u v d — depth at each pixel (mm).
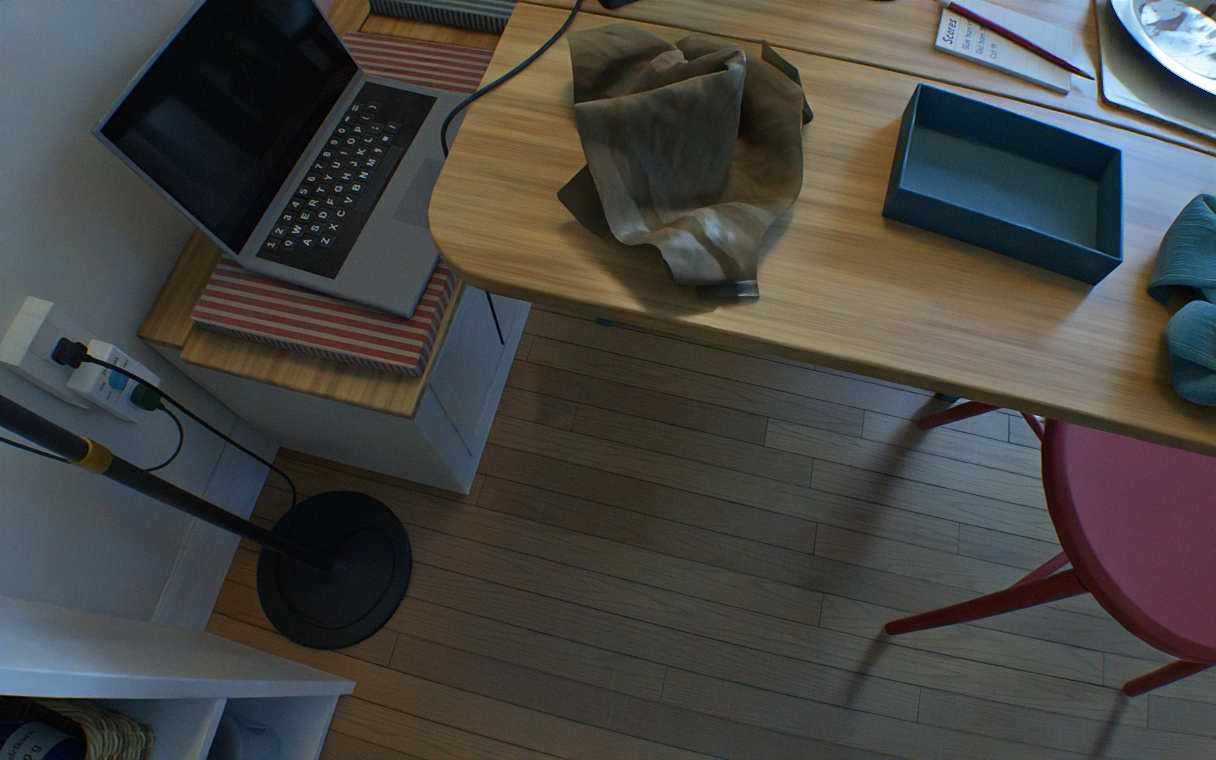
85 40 660
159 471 940
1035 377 486
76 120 677
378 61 968
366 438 1008
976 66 611
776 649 1107
